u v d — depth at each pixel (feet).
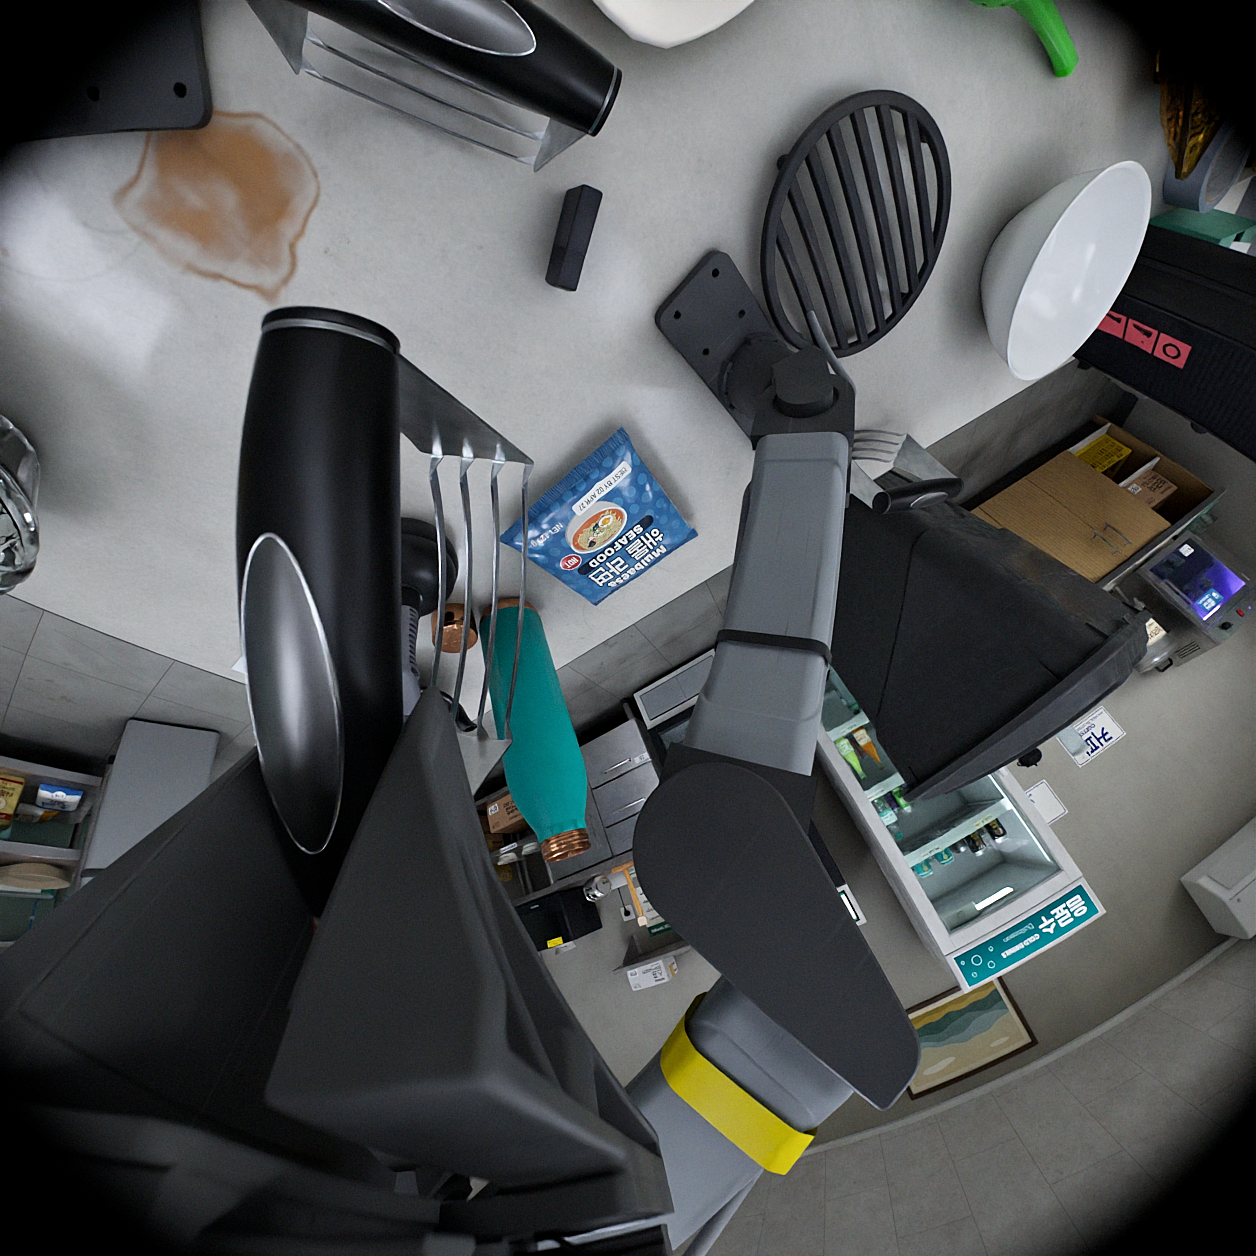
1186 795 4.445
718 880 0.417
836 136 0.589
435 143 0.490
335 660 0.194
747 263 0.817
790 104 0.566
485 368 0.830
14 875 2.681
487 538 1.199
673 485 1.296
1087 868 4.828
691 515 1.432
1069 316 0.996
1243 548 4.927
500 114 0.486
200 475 0.729
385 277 0.623
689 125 0.570
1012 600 2.291
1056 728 2.297
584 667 6.688
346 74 0.373
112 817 3.095
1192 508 5.128
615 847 6.747
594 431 1.053
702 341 0.913
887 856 4.709
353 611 0.195
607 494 1.104
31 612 2.403
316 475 0.170
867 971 0.322
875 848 5.531
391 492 0.203
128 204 0.363
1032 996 4.430
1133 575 5.270
